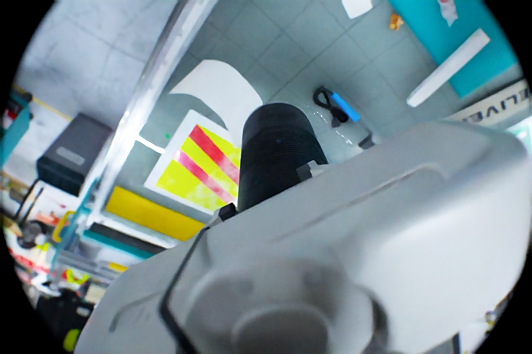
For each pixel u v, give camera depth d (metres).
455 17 0.422
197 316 0.067
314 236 0.083
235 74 0.609
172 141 0.839
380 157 0.103
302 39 0.533
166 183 1.068
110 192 1.238
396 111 0.656
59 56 1.552
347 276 0.059
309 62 0.575
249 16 0.504
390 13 0.463
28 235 4.616
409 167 0.086
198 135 0.800
